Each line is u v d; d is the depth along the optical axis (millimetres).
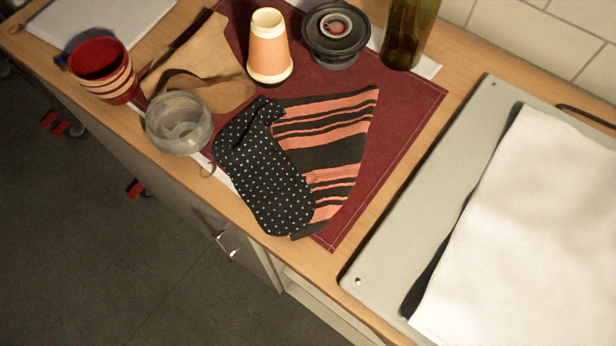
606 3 577
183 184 643
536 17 655
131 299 1444
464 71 719
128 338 1392
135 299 1444
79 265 1494
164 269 1485
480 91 680
